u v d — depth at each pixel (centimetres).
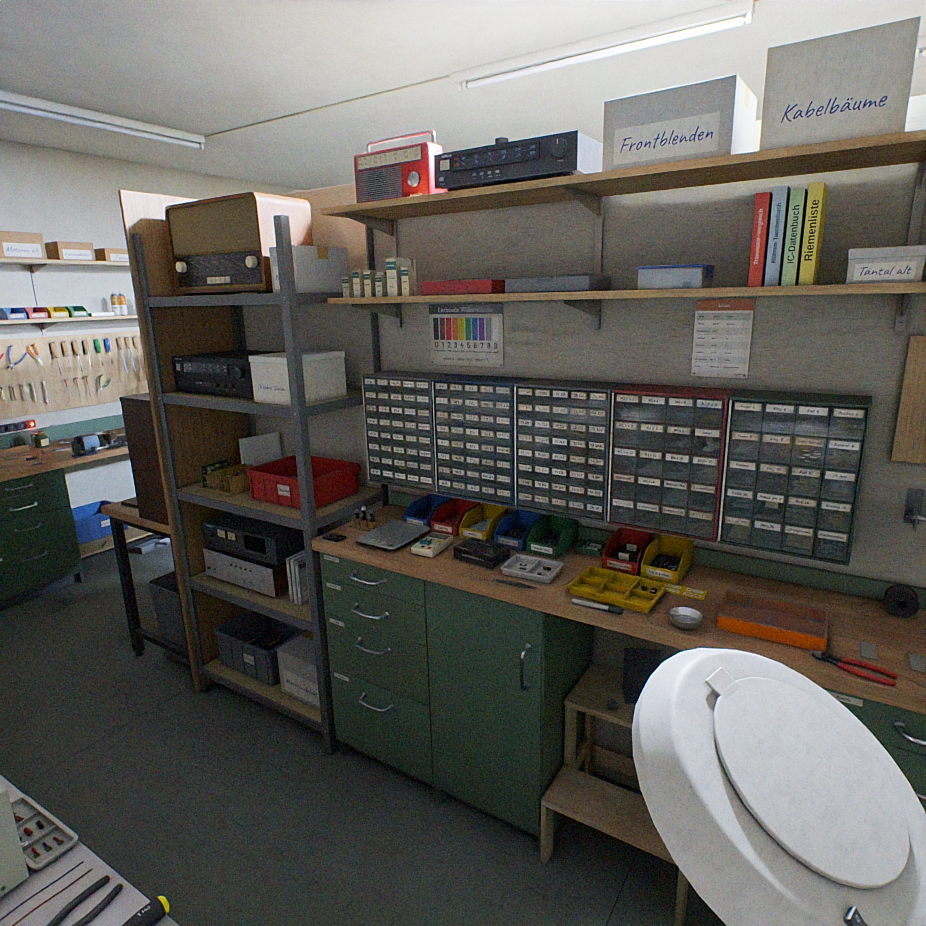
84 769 235.0
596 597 165.4
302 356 211.3
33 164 400.2
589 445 182.5
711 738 41.3
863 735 46.2
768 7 230.0
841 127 125.6
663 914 174.8
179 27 234.1
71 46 248.7
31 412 413.8
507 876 187.4
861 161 136.3
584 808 181.5
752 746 41.3
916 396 148.2
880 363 152.3
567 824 205.2
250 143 409.3
